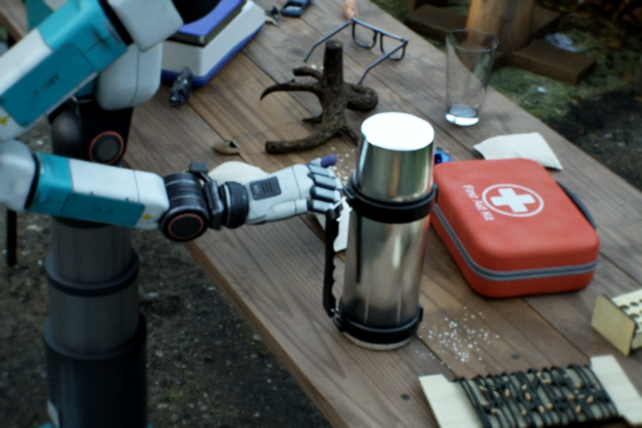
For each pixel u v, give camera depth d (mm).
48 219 3211
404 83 2272
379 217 1504
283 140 2065
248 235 1821
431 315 1685
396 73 2305
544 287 1721
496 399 1505
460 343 1637
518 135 2060
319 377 1562
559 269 1708
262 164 1995
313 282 1732
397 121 1517
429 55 2379
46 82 1507
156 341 2820
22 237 3135
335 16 2507
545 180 1846
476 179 1832
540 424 1489
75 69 1513
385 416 1508
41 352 2763
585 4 4642
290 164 2001
